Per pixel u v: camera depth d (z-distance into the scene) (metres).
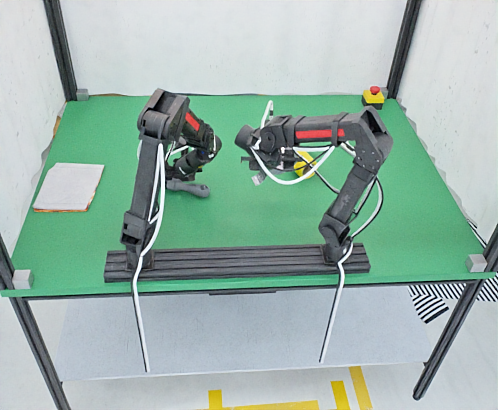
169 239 1.453
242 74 2.038
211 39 1.925
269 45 1.959
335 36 1.969
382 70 2.067
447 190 1.669
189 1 1.835
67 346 1.759
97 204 1.552
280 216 1.544
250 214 1.545
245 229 1.495
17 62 1.523
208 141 1.435
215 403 1.862
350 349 1.793
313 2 1.866
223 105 2.019
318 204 1.592
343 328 1.859
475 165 1.543
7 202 1.376
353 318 1.894
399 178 1.708
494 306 2.247
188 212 1.541
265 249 1.402
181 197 1.592
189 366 1.720
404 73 2.053
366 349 1.796
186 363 1.728
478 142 1.520
